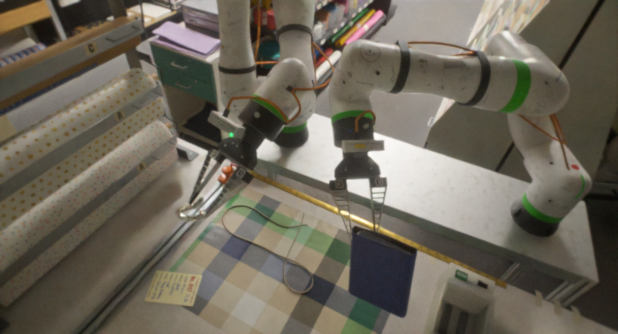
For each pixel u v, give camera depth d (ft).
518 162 6.552
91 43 2.661
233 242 3.426
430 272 3.372
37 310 2.832
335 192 4.150
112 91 3.106
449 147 7.036
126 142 3.503
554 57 5.226
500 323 3.071
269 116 2.594
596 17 4.702
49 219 2.899
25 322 2.760
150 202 3.683
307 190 7.870
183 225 3.482
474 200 4.083
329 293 3.142
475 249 7.120
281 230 3.570
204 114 8.830
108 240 3.331
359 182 4.137
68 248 3.130
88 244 3.284
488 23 8.929
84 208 3.099
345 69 2.431
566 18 4.863
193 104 8.746
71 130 2.804
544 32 5.087
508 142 6.399
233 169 4.033
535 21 5.054
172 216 3.584
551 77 2.539
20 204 2.615
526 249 3.656
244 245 3.409
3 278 2.643
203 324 2.869
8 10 2.378
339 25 10.145
